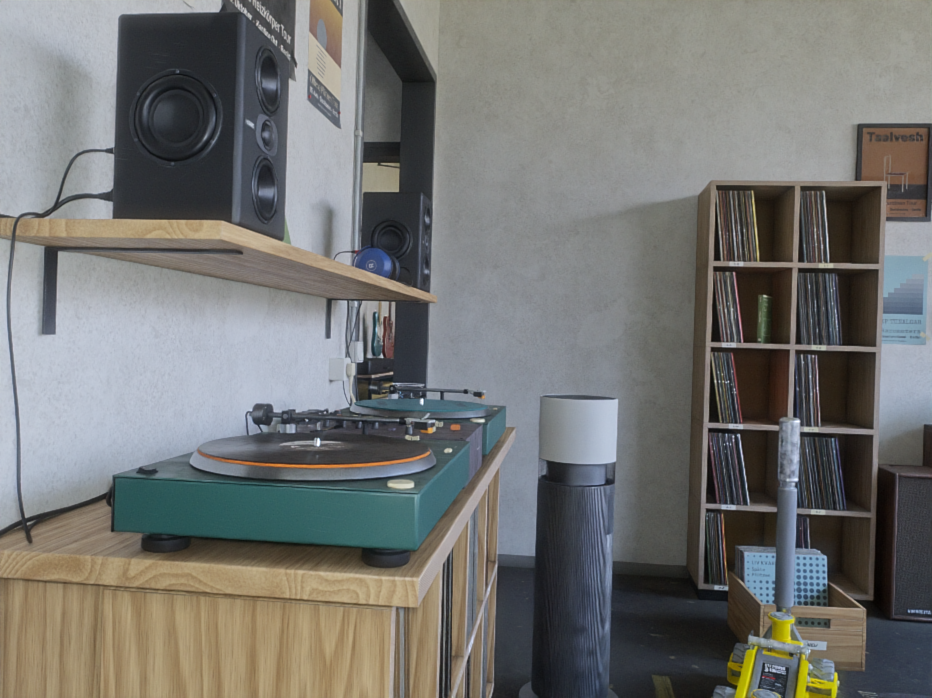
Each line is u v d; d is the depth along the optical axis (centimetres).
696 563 358.1
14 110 101.2
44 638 99.2
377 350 813.0
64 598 98.9
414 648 128.3
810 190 356.4
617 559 392.1
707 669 279.1
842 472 378.1
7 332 101.2
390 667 92.5
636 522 391.0
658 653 292.2
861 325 361.1
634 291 391.1
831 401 378.8
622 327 391.8
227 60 99.0
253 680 94.4
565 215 395.3
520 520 398.0
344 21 241.6
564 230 395.3
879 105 377.1
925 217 372.7
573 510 236.8
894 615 335.4
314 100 216.1
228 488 90.1
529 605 340.9
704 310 357.8
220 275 151.5
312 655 93.5
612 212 392.4
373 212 219.5
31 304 105.6
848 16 378.8
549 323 396.2
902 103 375.8
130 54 100.6
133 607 96.3
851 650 281.6
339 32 236.7
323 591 87.7
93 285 119.1
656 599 354.2
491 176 399.8
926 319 374.5
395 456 99.1
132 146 100.6
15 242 102.2
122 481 91.6
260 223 106.1
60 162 110.6
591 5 393.7
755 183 348.9
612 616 330.3
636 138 391.0
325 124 226.5
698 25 387.4
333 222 236.9
